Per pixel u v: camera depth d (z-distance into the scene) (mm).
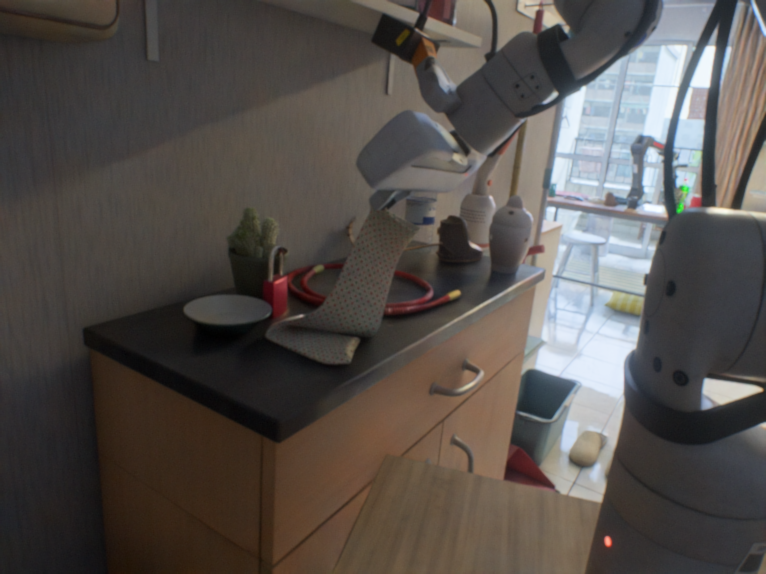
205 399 558
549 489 1875
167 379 589
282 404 534
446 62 1287
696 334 277
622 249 5649
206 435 584
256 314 722
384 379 680
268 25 823
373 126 1104
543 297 2568
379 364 639
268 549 567
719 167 4810
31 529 692
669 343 292
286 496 561
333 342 669
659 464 309
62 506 721
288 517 573
